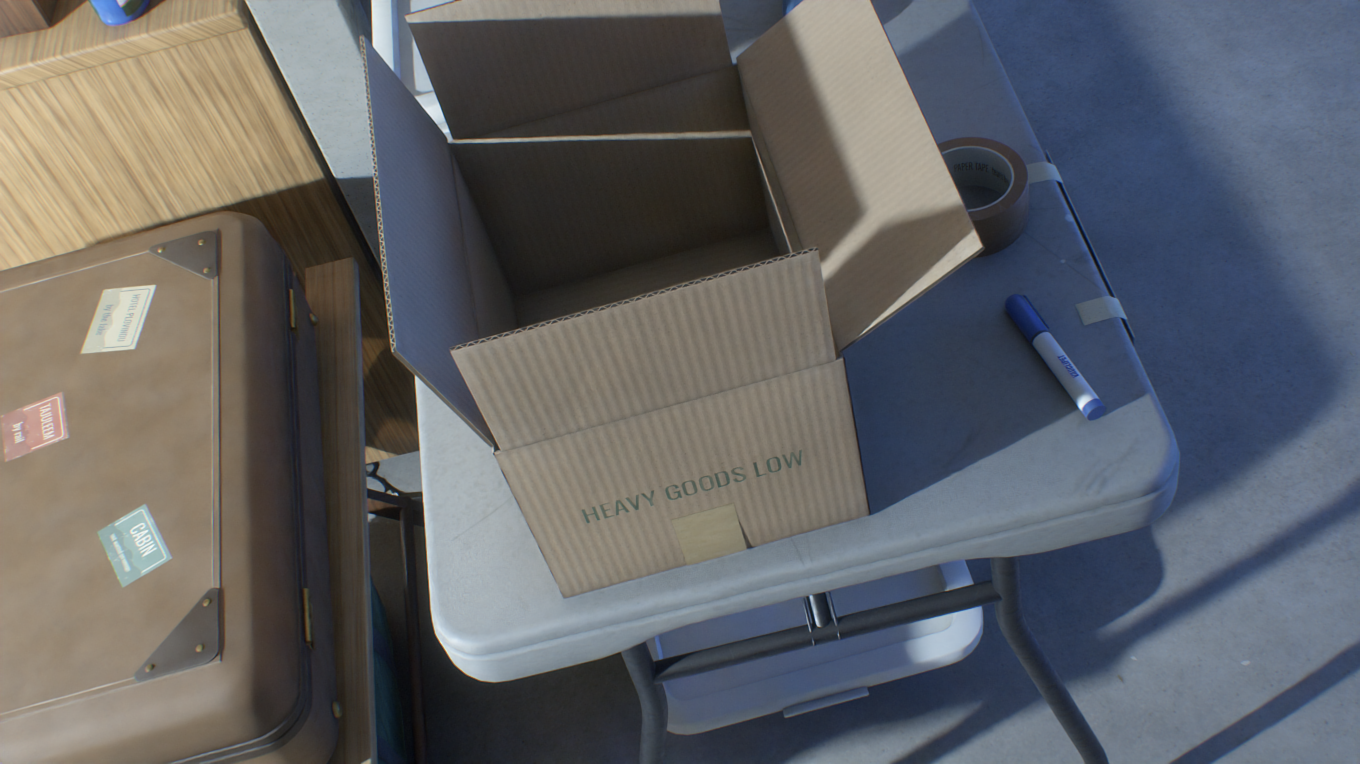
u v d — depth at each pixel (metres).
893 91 1.123
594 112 1.275
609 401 1.040
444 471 1.315
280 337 1.593
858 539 1.204
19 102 1.650
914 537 1.197
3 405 1.530
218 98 1.689
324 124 1.690
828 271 1.093
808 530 1.212
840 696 1.779
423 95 1.433
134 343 1.551
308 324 1.727
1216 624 1.903
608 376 1.017
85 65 1.611
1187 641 1.896
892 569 1.214
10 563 1.404
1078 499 1.194
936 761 1.856
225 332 1.541
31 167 1.717
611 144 1.306
